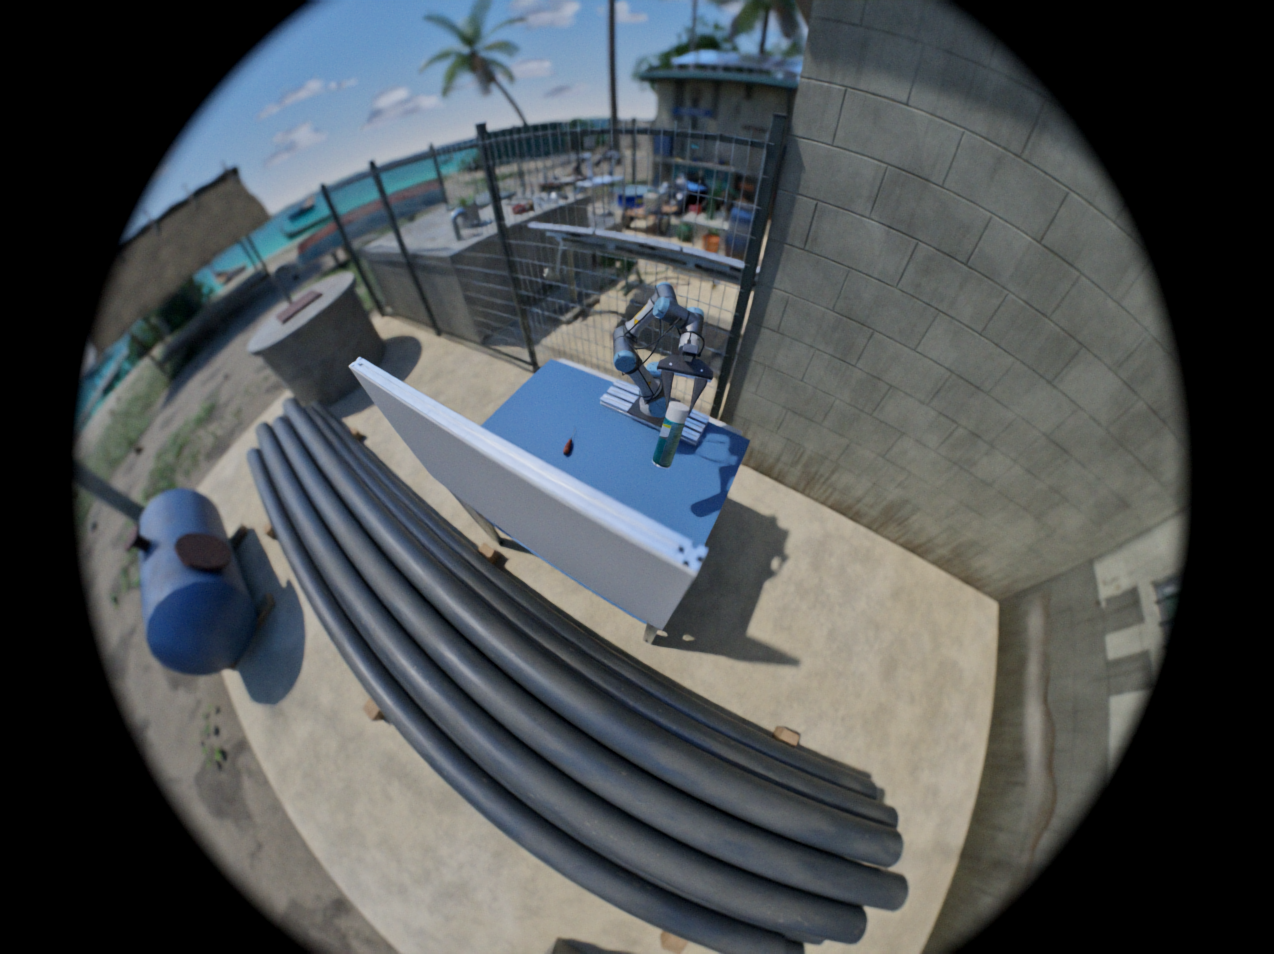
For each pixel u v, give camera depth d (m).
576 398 1.503
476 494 0.926
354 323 2.502
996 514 1.211
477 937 0.708
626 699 1.120
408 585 1.243
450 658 1.056
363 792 1.047
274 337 1.902
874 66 0.456
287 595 1.600
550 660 1.108
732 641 1.587
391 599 1.163
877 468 1.561
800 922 0.520
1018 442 0.937
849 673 1.443
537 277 3.216
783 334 1.375
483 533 1.924
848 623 1.595
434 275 2.344
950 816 0.891
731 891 0.621
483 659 1.101
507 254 1.820
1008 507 1.138
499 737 0.932
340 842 0.856
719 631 1.619
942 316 0.886
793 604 1.679
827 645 1.539
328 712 1.250
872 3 0.312
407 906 0.739
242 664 1.278
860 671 1.442
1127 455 0.550
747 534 1.921
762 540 1.897
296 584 1.651
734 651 1.558
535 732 0.935
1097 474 0.697
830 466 1.759
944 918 0.527
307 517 1.363
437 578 1.232
